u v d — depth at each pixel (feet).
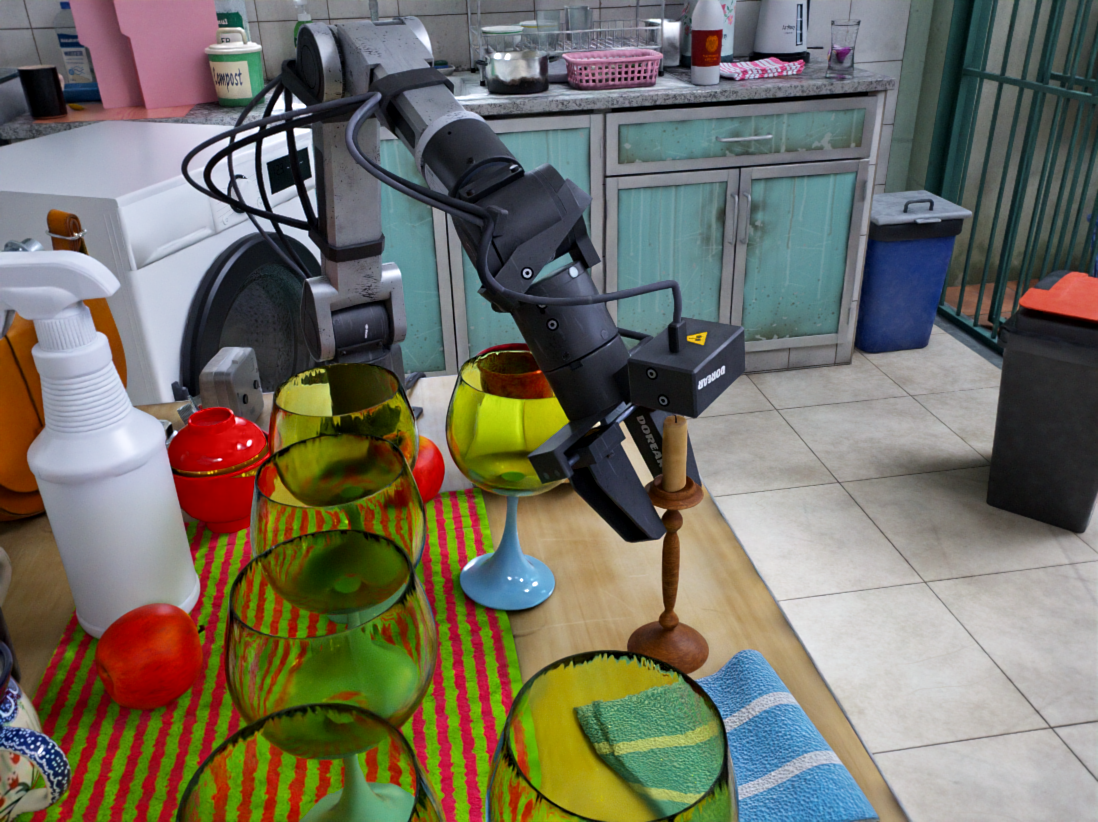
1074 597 6.270
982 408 8.672
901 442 8.154
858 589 6.390
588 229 8.458
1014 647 5.859
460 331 8.665
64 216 3.073
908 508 7.246
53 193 5.214
